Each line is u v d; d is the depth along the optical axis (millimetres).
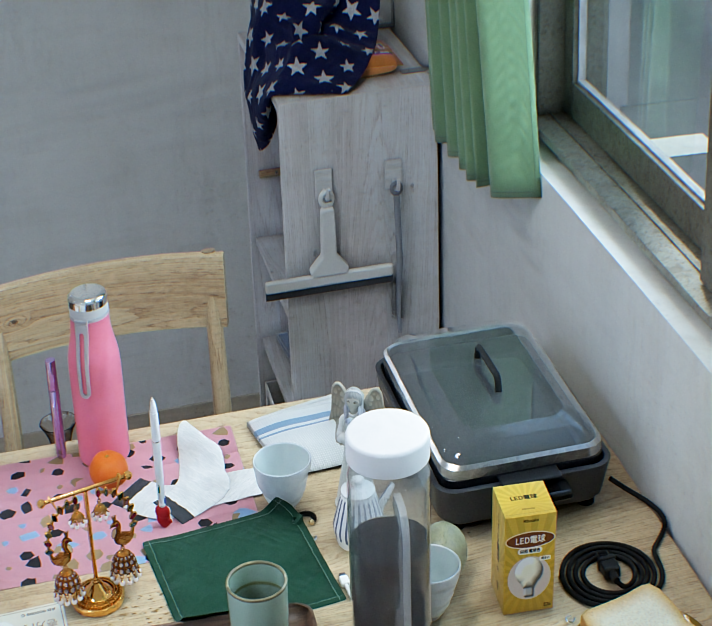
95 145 3248
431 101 2484
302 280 2759
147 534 1970
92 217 3318
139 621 1829
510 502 1770
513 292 2458
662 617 1712
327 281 2771
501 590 1803
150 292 2487
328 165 2701
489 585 1854
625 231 2035
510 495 1781
